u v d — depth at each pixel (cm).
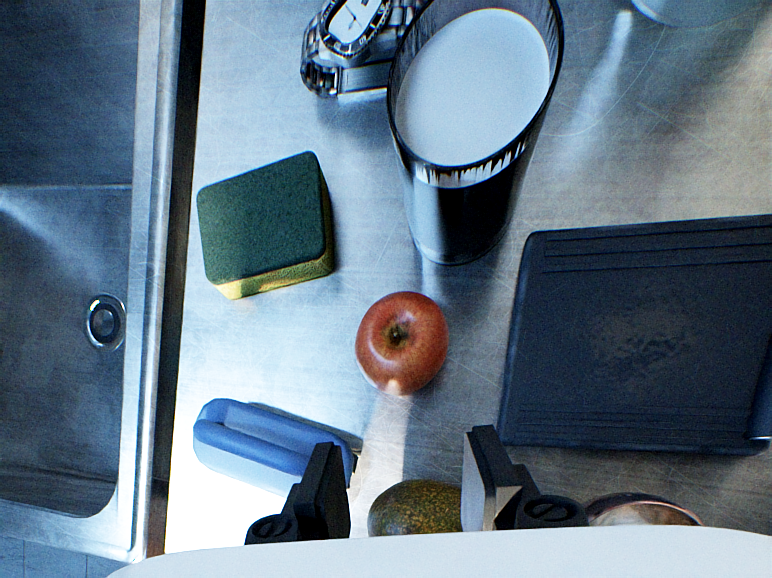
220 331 35.4
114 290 67.6
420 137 22.1
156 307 36.5
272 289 33.6
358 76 29.1
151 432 39.0
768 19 23.5
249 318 34.5
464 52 20.9
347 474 31.5
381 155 29.8
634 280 26.0
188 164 35.9
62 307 70.7
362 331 27.5
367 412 33.3
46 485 59.8
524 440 29.3
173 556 6.4
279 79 30.7
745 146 24.7
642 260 25.6
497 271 29.2
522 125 20.8
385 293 31.4
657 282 25.7
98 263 67.5
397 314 26.6
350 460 31.4
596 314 26.8
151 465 39.8
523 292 27.7
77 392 72.9
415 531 26.4
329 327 32.9
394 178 29.9
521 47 20.3
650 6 24.7
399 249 30.6
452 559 5.2
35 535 44.8
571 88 26.4
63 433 75.3
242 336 35.0
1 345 75.5
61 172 63.8
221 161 32.9
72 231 67.7
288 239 29.6
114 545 42.4
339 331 32.8
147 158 34.5
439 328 26.7
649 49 25.0
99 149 57.7
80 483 67.0
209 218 30.8
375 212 30.6
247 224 30.2
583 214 27.3
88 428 73.7
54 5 40.0
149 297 36.5
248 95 31.5
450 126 21.6
